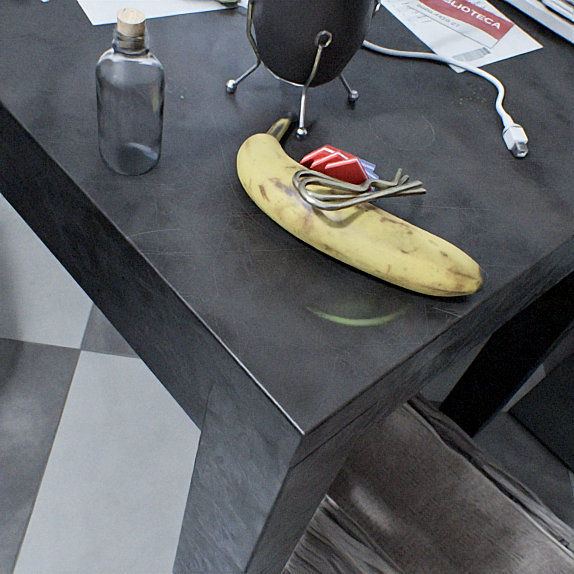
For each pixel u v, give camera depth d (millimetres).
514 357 1081
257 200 441
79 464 1110
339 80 564
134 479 1111
